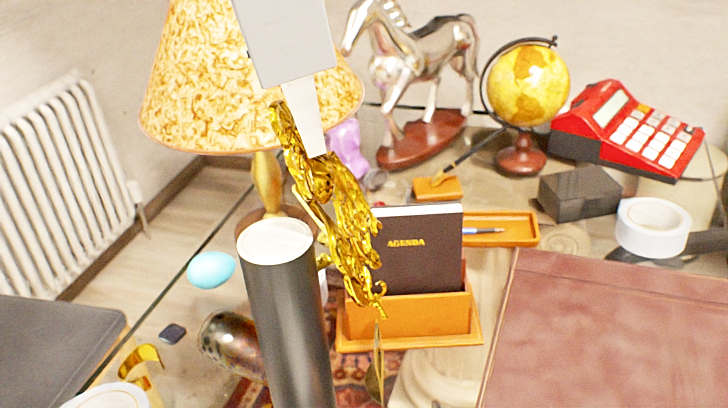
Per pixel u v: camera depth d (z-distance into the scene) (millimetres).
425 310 861
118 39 2249
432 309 860
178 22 837
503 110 1158
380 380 839
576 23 2062
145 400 779
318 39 408
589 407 779
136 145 2416
